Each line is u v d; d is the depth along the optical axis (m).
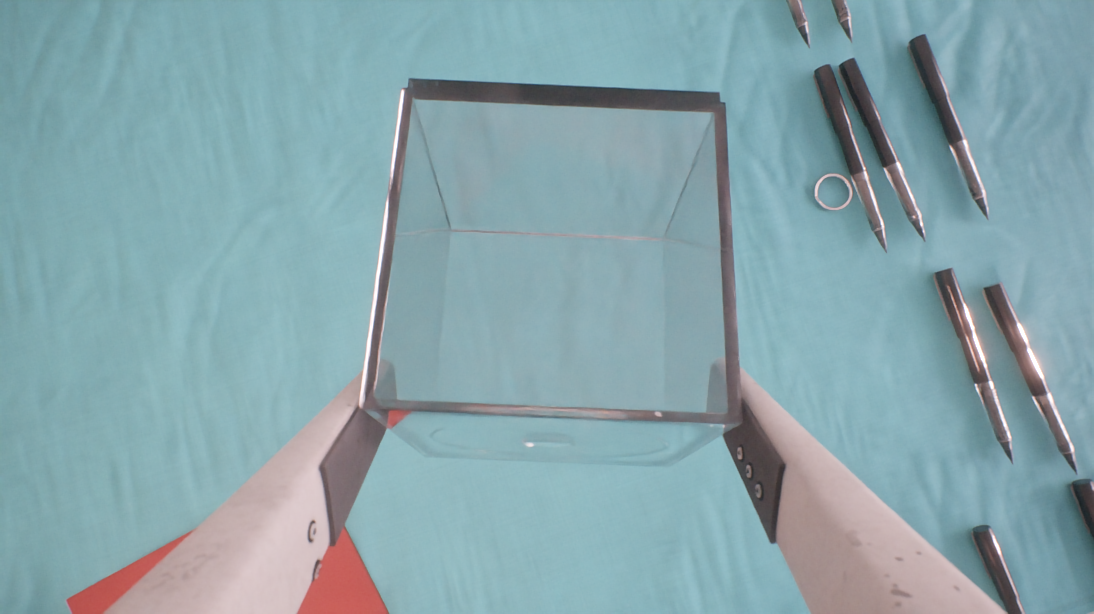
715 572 0.511
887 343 0.525
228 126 0.544
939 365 0.524
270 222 0.537
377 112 0.544
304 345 0.528
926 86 0.537
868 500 0.102
